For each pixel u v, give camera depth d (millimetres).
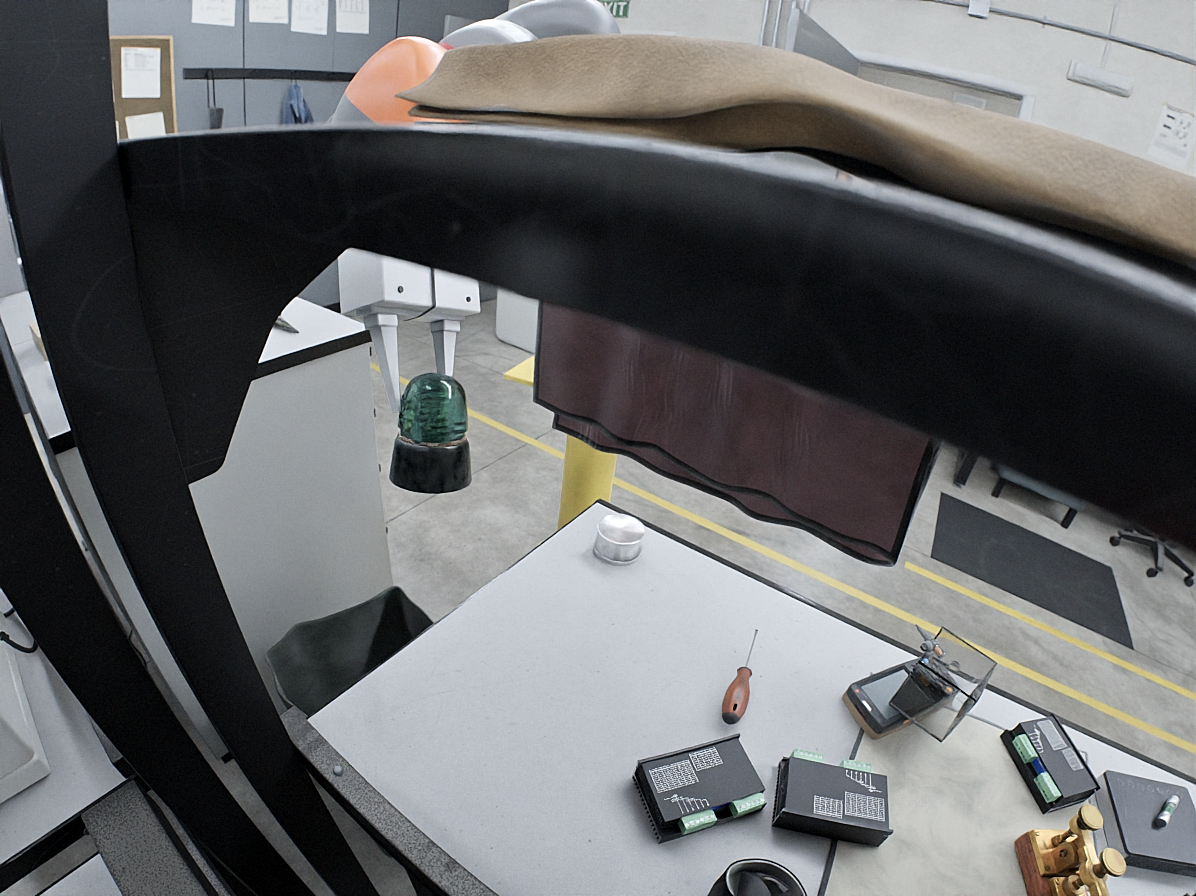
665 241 76
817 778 477
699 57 196
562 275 88
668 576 758
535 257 90
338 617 1086
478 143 87
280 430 958
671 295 79
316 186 116
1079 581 2060
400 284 469
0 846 304
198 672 332
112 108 179
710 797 458
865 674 634
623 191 77
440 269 104
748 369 77
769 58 179
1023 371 56
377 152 101
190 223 248
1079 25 1893
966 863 420
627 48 221
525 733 531
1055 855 385
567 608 688
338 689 1157
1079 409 53
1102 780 470
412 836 396
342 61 2859
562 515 1489
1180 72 1701
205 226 256
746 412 353
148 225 230
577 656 625
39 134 159
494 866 411
